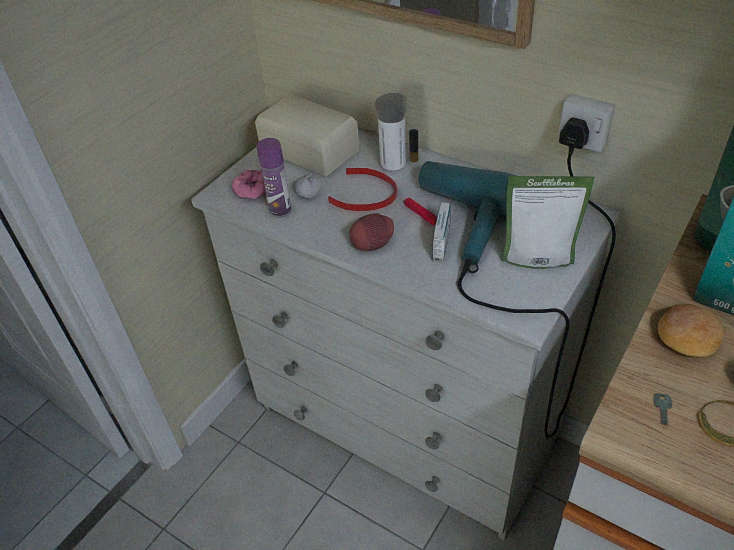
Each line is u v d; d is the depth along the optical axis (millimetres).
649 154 1289
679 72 1166
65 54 1251
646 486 937
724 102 1156
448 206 1339
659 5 1117
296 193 1494
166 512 1878
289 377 1814
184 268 1737
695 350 995
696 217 1235
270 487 1913
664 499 934
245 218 1445
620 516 1039
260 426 2053
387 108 1416
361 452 1859
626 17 1157
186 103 1545
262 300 1633
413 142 1512
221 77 1609
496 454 1491
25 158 1240
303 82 1667
